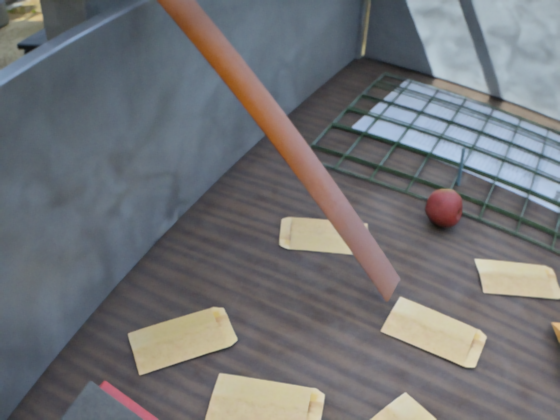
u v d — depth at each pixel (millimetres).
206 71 699
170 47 603
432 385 700
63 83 481
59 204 572
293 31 856
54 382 672
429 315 754
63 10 515
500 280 798
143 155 672
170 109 673
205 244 805
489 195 898
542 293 792
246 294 758
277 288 767
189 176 799
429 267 806
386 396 688
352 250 686
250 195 868
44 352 662
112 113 576
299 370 700
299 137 631
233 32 704
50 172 534
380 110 1037
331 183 666
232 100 801
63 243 610
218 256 793
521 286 795
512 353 735
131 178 673
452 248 831
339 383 694
